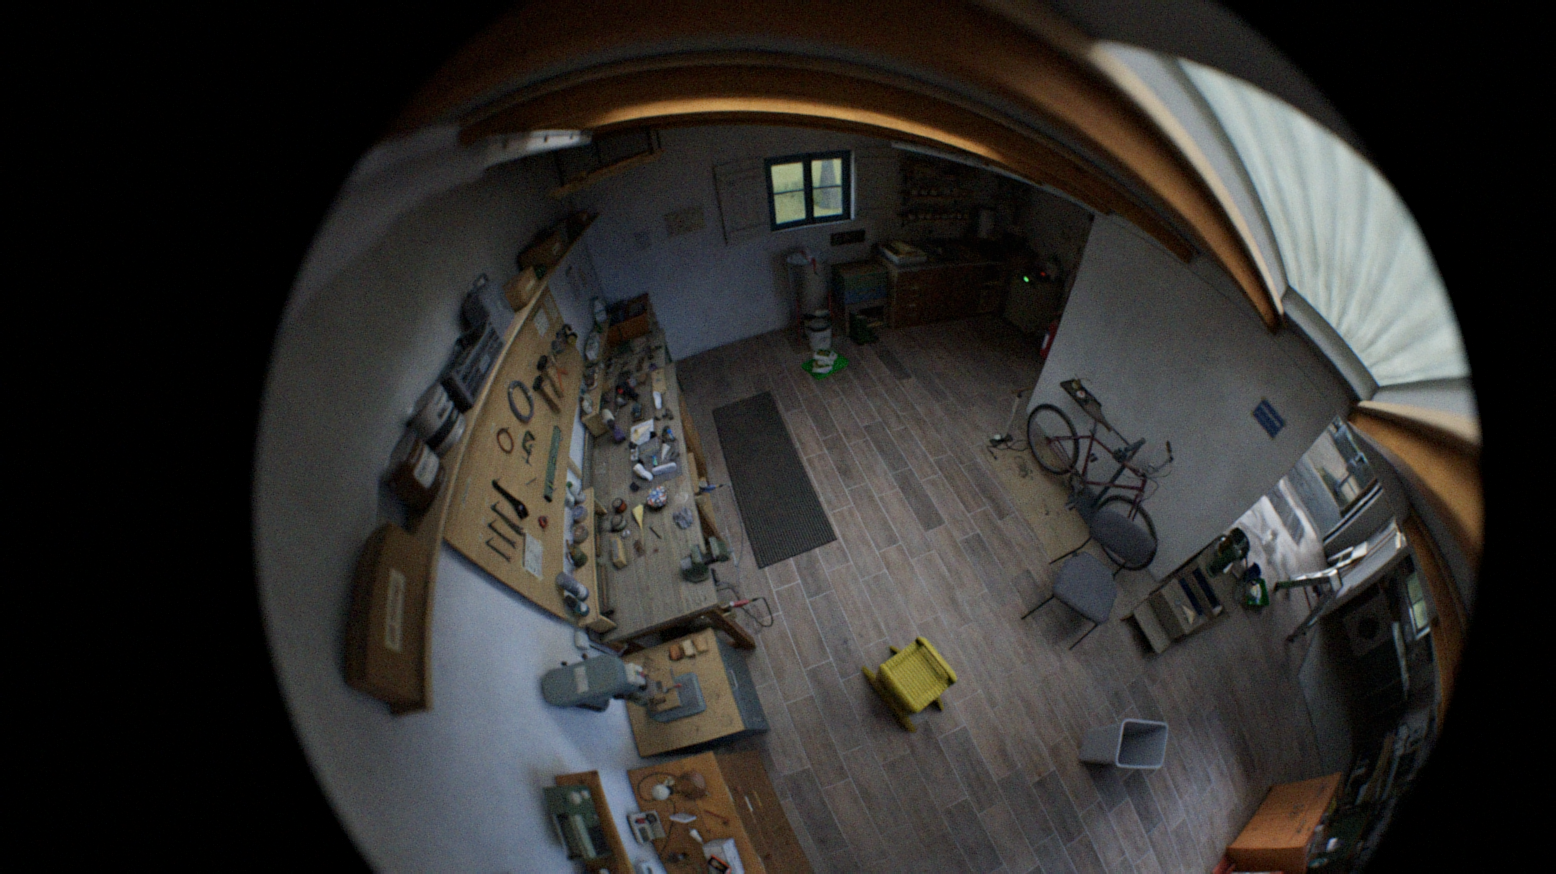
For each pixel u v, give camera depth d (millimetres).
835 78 522
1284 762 1497
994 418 3619
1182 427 2057
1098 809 1746
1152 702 2132
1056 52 161
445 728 434
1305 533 2910
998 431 3524
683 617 1657
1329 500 3258
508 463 1142
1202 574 2156
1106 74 162
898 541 2882
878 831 1783
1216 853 1235
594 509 1845
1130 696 2181
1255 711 1899
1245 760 1669
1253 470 1584
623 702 1523
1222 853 1209
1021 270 4026
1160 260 1666
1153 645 2183
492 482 995
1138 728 1794
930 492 3126
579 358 2160
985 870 1594
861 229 3728
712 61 370
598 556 1764
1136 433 2483
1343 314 436
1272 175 224
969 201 3790
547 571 1263
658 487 1922
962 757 2046
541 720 879
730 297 3807
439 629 571
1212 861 1199
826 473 3213
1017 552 2839
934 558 2809
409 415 537
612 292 3063
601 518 1894
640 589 1689
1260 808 1281
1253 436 1524
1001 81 201
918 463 3287
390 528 357
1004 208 3992
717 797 1214
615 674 1023
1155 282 1791
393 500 479
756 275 3725
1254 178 302
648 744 1431
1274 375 1245
